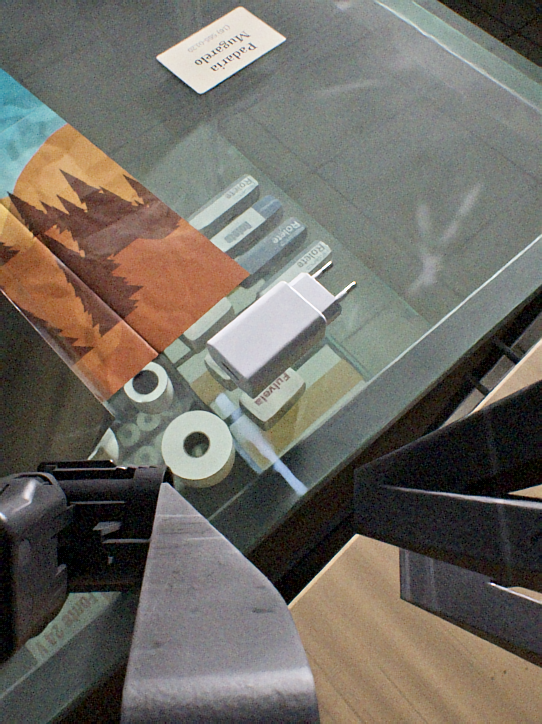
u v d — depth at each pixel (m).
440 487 0.078
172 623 0.067
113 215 0.356
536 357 0.308
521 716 0.239
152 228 0.351
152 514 0.131
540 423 0.072
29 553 0.109
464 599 0.111
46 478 0.125
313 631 0.254
